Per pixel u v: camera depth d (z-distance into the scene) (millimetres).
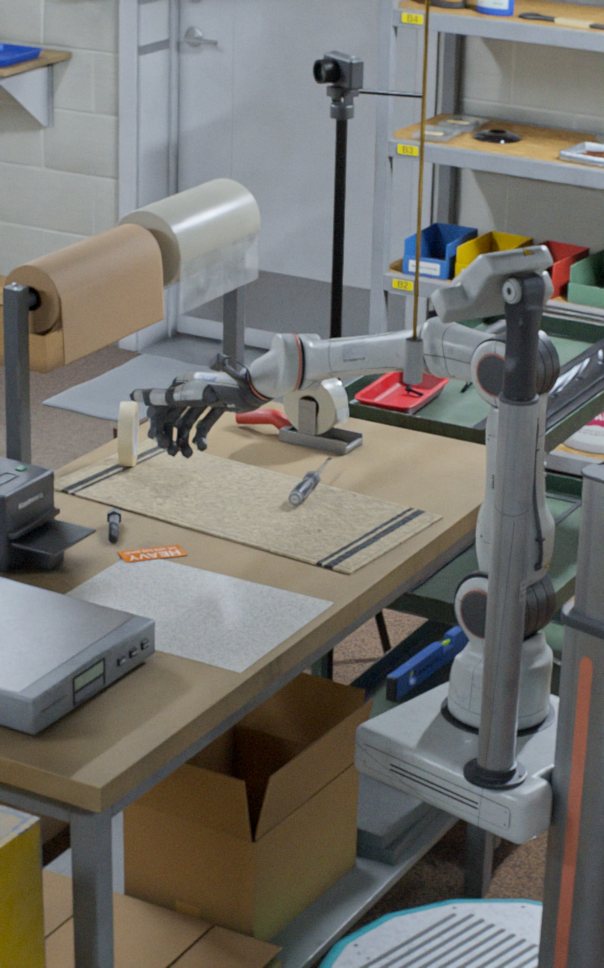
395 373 4398
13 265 7443
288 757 3968
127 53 6954
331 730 3719
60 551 3396
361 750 3289
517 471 2964
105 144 7115
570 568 4473
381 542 3586
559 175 5894
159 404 3546
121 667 3102
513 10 5927
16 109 7242
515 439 2949
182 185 7267
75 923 2973
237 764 4035
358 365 3301
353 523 3657
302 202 7069
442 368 3199
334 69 4608
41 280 3536
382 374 4410
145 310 3755
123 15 6919
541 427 3155
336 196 4726
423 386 4389
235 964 3592
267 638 3254
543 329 4748
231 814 3613
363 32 6780
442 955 3592
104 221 7208
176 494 3756
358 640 5306
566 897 3176
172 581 3434
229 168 7161
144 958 3600
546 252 2922
